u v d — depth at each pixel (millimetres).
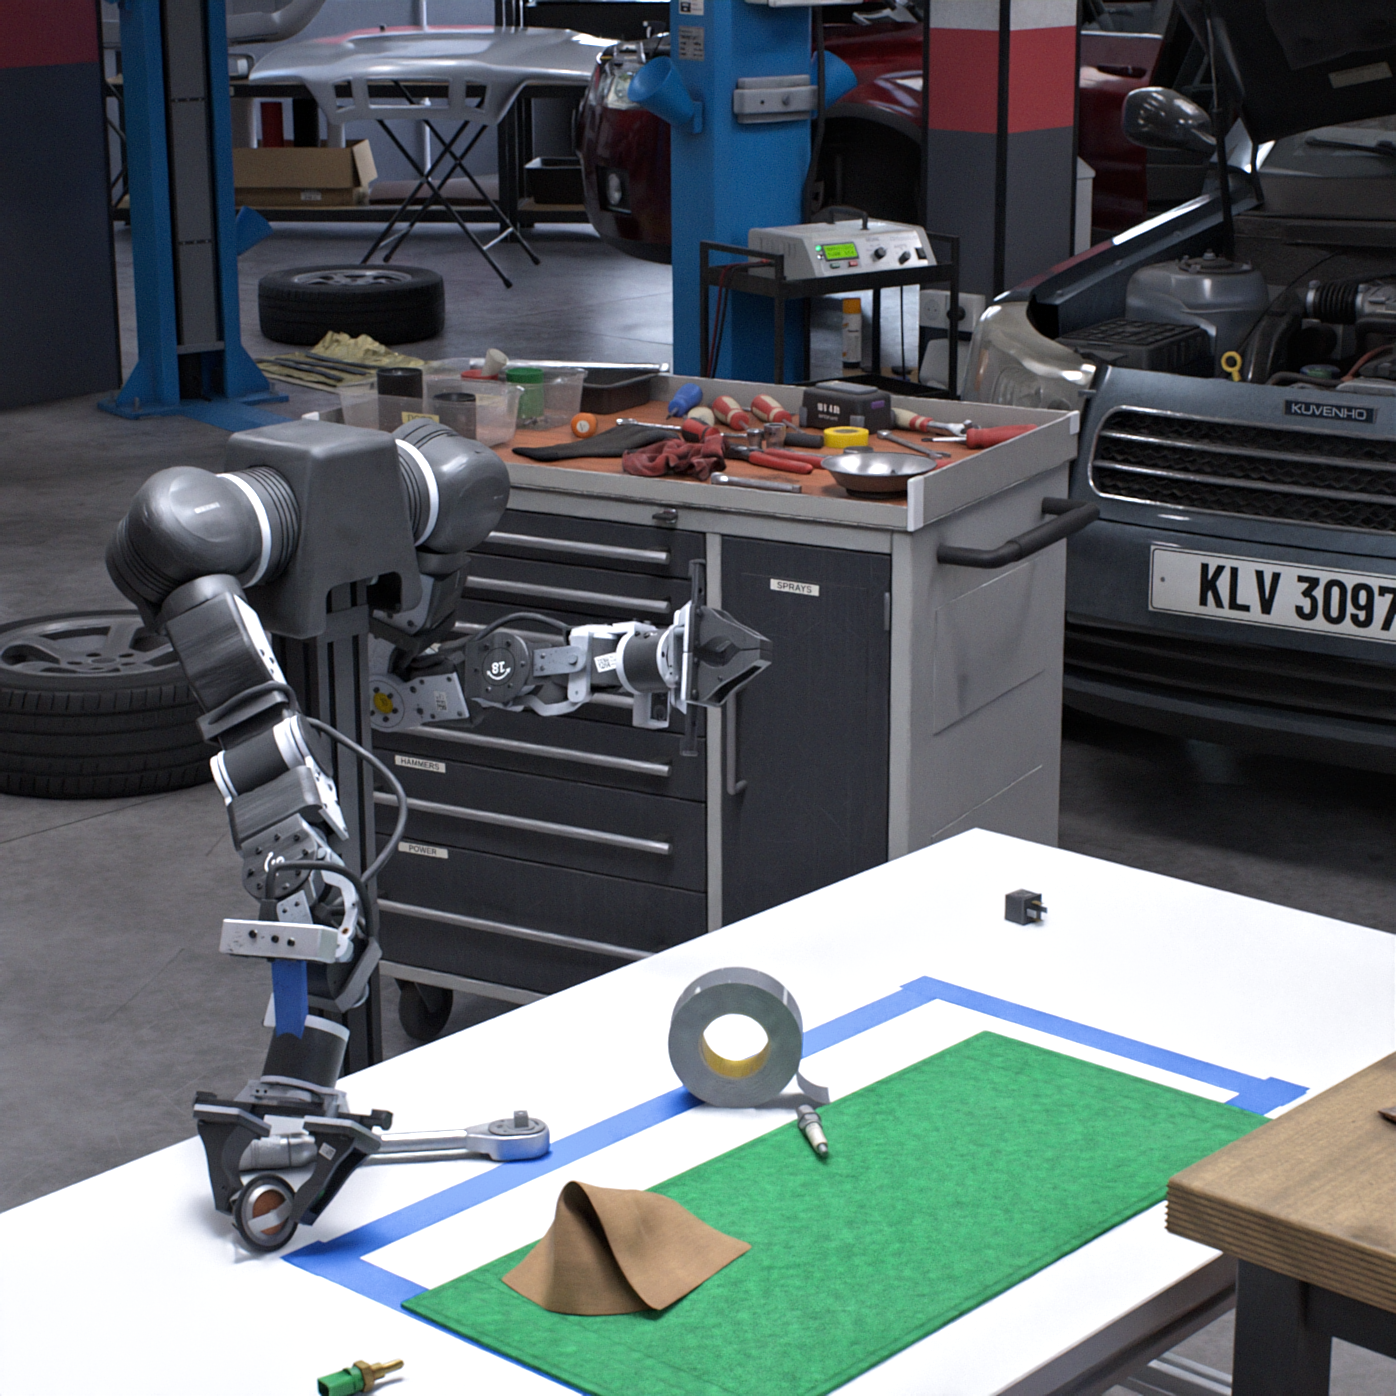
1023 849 3125
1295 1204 2017
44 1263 2224
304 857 2331
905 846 3952
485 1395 2033
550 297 11946
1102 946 2851
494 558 4164
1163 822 5549
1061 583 4295
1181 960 2814
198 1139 2436
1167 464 5059
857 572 3889
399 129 15799
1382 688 4889
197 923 5053
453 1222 2287
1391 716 4916
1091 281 5763
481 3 16063
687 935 4157
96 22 9652
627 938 4208
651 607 4007
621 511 4043
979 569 4035
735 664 2653
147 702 5668
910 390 7133
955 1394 2031
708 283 6893
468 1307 2146
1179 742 6038
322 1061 2272
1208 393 5011
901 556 3852
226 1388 2044
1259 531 4933
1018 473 4093
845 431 4252
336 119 11864
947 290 7398
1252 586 4927
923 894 2993
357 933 2323
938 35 7258
